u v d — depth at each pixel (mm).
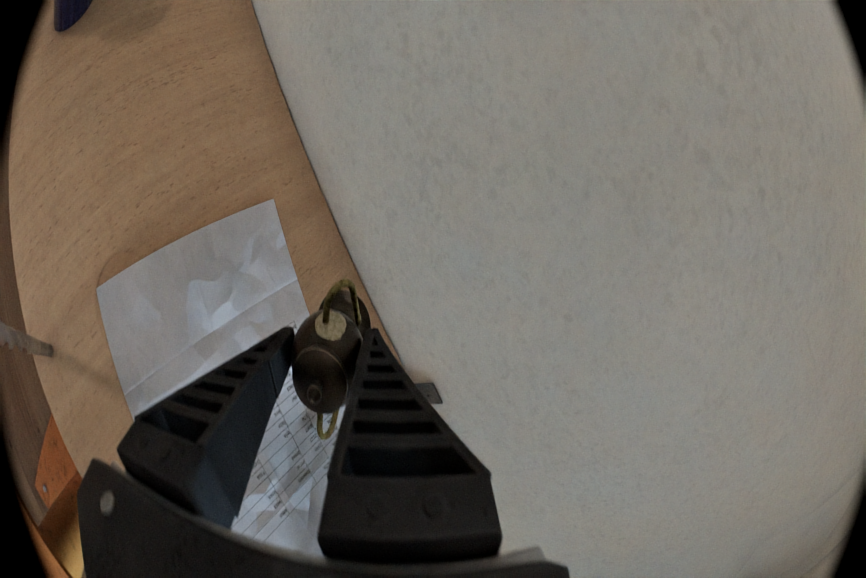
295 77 221
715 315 141
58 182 50
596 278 181
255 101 207
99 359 83
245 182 197
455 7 147
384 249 259
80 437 56
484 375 269
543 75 145
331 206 268
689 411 178
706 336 150
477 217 205
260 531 157
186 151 153
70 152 58
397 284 270
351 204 255
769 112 72
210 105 170
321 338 101
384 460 63
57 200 51
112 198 99
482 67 158
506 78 155
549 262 193
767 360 120
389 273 269
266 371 89
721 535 202
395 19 165
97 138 81
